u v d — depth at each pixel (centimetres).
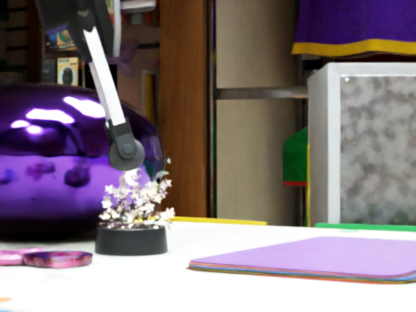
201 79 329.3
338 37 347.4
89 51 116.7
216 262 103.0
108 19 116.7
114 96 116.0
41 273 101.5
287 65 379.8
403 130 172.9
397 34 337.1
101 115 129.7
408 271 95.1
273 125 370.9
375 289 90.1
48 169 124.7
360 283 93.4
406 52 335.1
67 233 136.2
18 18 534.7
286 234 141.4
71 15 116.5
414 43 334.0
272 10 369.7
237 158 349.3
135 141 116.8
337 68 172.9
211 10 330.0
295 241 123.2
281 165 376.4
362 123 173.0
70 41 687.7
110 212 120.5
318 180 192.5
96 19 116.7
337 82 172.9
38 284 93.8
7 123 125.3
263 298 85.5
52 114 126.7
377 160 173.1
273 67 370.6
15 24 535.9
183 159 333.4
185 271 103.0
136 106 680.6
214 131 331.5
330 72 172.9
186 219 179.8
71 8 116.2
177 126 334.4
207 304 82.6
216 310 79.7
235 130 348.0
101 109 130.6
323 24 350.1
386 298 85.0
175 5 333.8
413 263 101.1
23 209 127.1
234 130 347.5
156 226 118.1
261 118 363.3
